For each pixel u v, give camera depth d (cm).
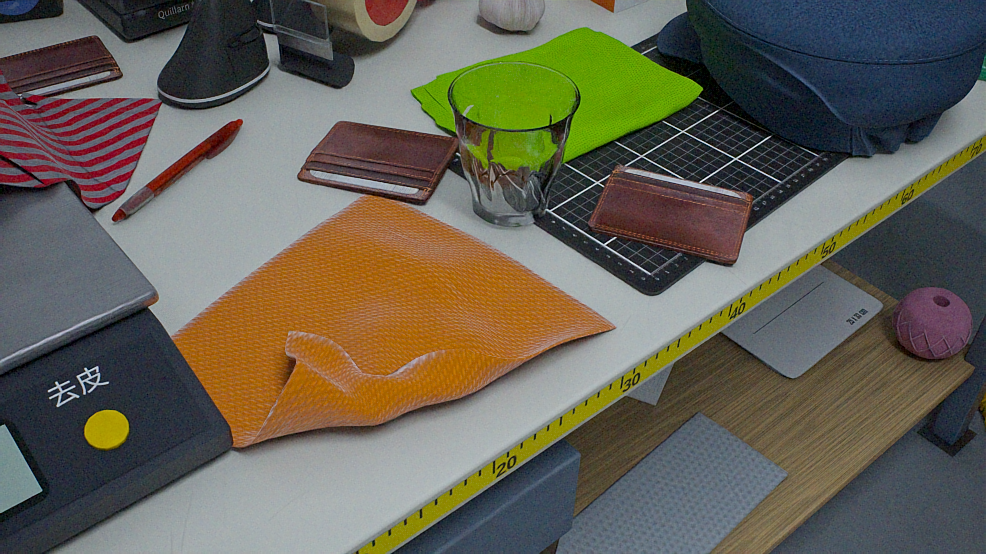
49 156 65.3
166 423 51.8
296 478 52.8
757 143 76.8
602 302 63.5
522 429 55.6
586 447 134.9
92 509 48.9
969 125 80.0
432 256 64.7
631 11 93.8
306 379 51.8
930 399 142.4
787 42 70.4
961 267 190.5
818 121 74.3
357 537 50.1
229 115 79.1
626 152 75.5
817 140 75.4
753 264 66.6
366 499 51.9
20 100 78.8
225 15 78.6
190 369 53.9
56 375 52.0
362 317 61.2
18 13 89.4
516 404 56.9
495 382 58.2
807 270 70.1
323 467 53.4
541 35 89.9
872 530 145.4
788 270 67.8
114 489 49.3
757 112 77.2
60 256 57.1
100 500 48.9
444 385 54.6
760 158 75.3
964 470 153.9
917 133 76.7
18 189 61.8
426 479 52.9
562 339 59.0
